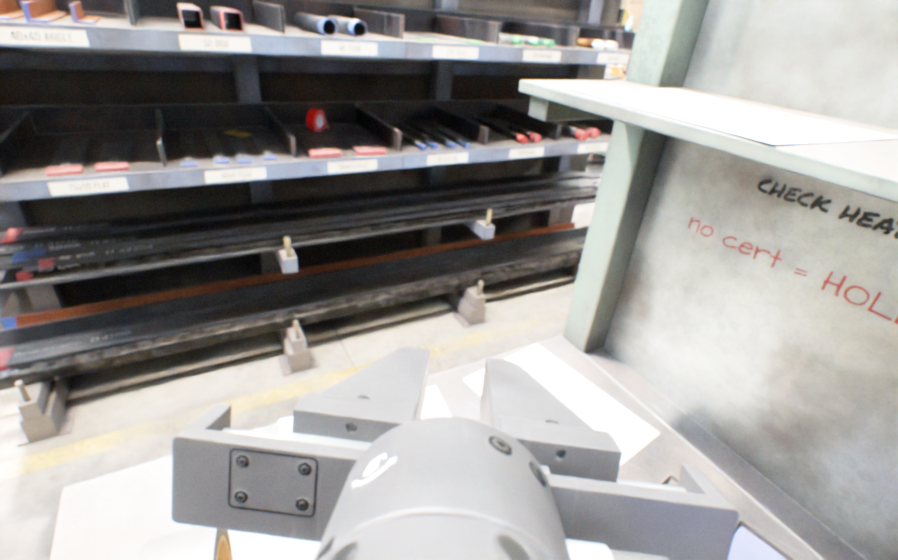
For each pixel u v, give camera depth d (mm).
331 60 1911
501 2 2166
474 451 105
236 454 124
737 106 431
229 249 1632
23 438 1518
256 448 123
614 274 653
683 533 123
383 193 2180
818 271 454
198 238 1671
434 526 79
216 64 1730
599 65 2604
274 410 1709
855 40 399
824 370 464
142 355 1644
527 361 684
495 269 2331
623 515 122
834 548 468
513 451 112
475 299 2187
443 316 2309
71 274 1413
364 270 2221
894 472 429
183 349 1706
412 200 2157
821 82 425
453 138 1861
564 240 2797
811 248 455
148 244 1602
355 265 2327
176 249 1587
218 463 124
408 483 93
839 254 436
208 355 1938
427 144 1799
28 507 1331
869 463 445
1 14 1140
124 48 1159
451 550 74
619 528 123
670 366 626
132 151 1458
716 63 503
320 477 124
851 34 400
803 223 458
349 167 1580
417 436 111
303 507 125
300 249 2269
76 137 1541
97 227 1668
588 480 126
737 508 499
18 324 1745
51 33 1085
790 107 450
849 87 408
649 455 552
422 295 2130
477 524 81
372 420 132
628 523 123
